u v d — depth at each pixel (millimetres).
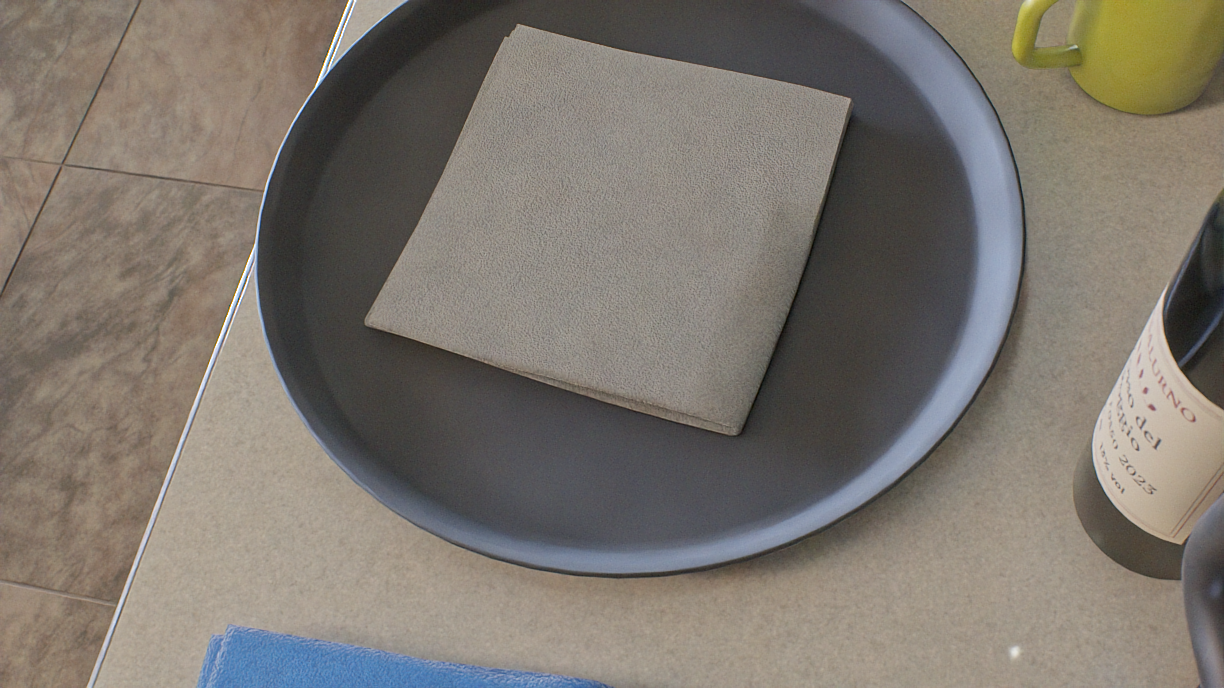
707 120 677
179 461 627
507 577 589
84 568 1687
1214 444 457
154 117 2013
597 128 681
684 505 594
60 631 1650
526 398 624
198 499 617
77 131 2013
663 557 573
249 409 637
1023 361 619
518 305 636
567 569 564
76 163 1984
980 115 658
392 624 583
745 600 577
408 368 636
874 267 643
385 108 709
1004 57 699
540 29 726
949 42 706
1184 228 644
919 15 685
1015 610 566
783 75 699
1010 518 585
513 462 610
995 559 577
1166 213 649
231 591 596
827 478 595
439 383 631
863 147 675
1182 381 448
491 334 629
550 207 660
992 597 569
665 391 609
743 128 672
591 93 691
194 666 581
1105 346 619
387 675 554
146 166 1971
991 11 714
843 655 563
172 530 611
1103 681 550
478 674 552
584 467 606
